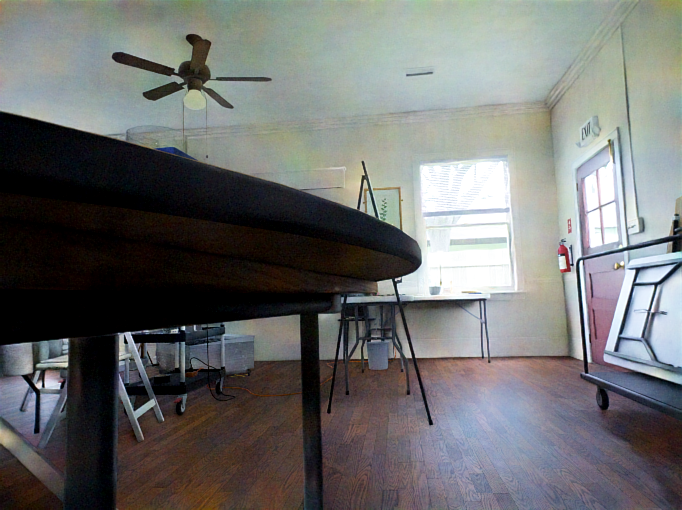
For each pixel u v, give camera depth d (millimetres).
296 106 5766
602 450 2206
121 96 5361
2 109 5630
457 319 5824
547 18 4135
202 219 173
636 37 3839
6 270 165
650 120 3676
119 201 146
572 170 5237
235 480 1968
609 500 1677
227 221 182
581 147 5003
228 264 317
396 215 6017
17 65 4643
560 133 5599
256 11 3887
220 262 307
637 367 3001
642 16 3742
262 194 193
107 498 255
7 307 206
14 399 4020
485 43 4494
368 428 2689
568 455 2148
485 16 4067
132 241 228
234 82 5099
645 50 3713
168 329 3532
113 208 158
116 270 216
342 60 4709
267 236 235
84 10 3822
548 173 5852
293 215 209
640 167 3846
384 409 3141
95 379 255
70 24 4003
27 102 5458
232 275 321
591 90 4708
